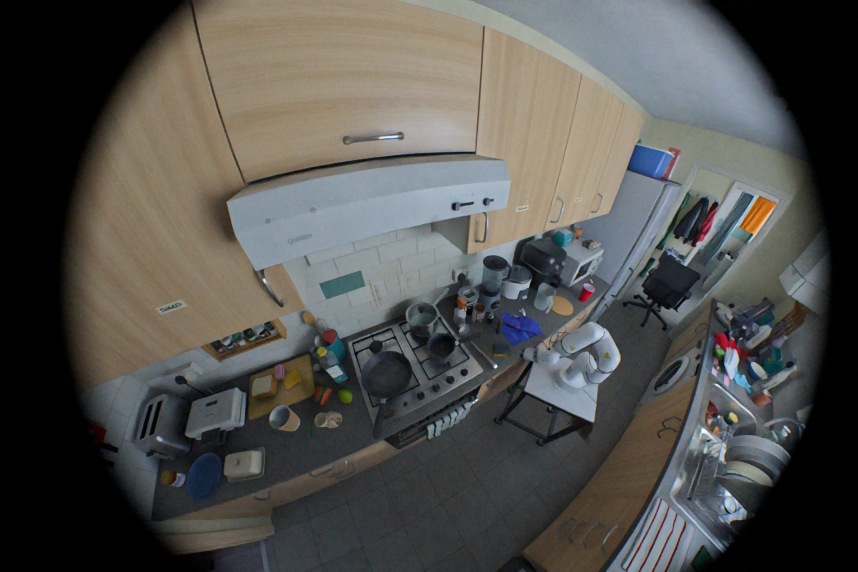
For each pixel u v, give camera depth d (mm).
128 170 178
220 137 253
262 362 895
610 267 1531
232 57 192
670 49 438
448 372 973
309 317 885
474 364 1009
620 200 1289
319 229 328
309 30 226
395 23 279
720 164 1187
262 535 711
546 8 449
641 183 1117
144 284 274
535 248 1341
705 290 2869
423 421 979
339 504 1021
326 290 892
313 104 310
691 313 1804
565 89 557
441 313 1281
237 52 192
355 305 1032
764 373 706
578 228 1595
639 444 930
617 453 1060
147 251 256
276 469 578
